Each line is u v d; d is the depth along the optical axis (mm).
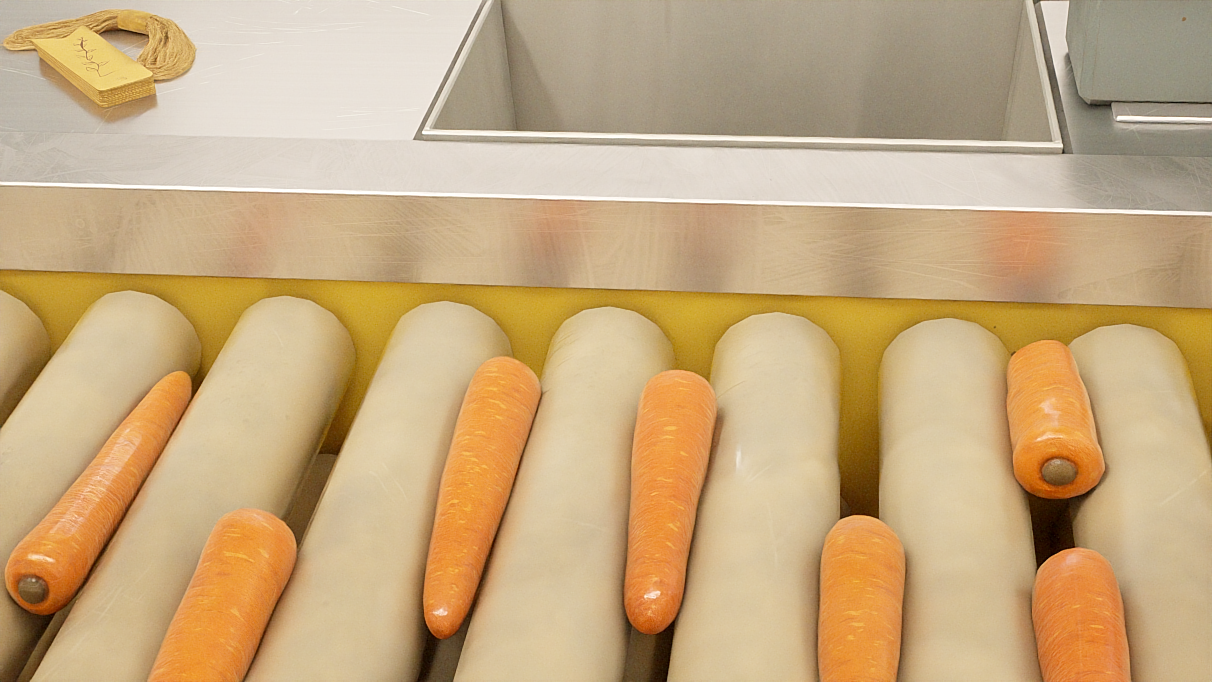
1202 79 812
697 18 971
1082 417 688
